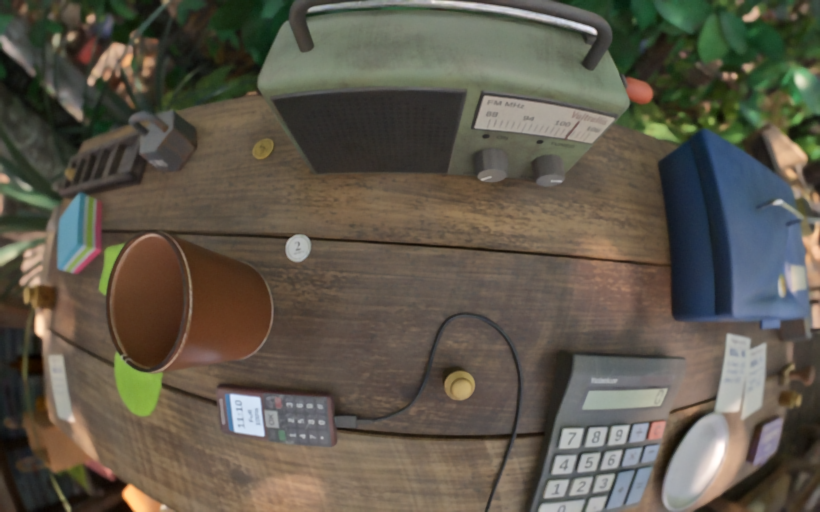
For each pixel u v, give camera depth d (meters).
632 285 0.251
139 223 0.241
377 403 0.225
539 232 0.256
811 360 1.032
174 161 0.239
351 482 0.211
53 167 0.485
